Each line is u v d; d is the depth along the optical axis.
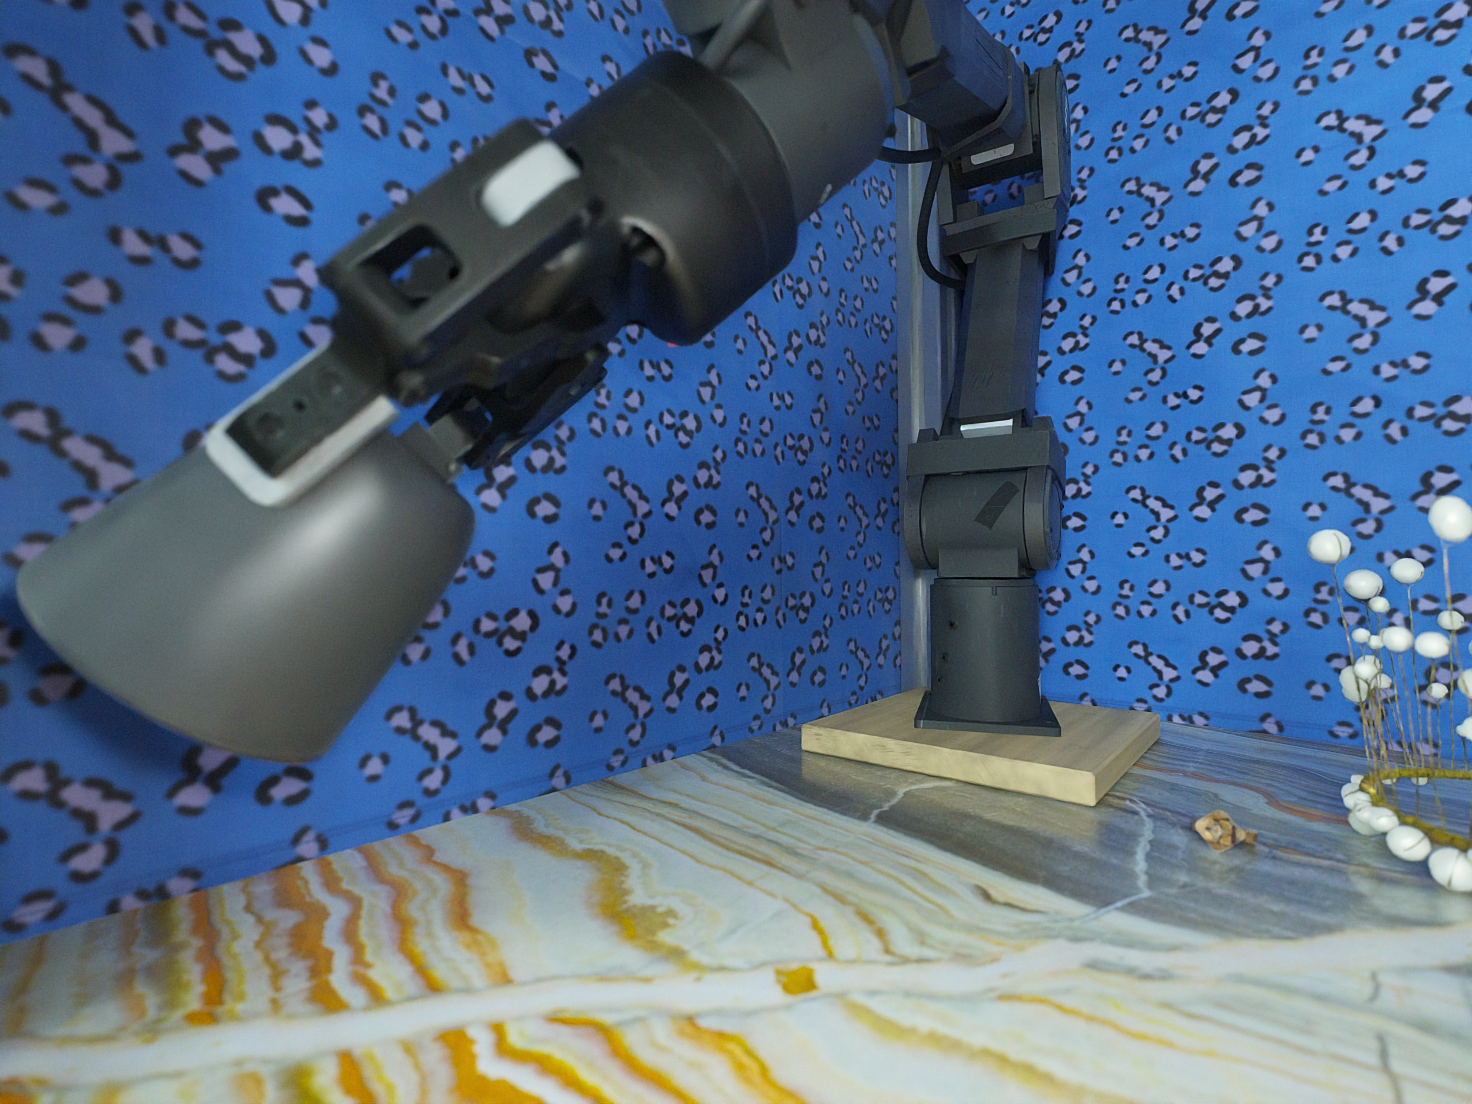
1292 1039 0.171
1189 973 0.199
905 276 0.603
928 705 0.462
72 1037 0.176
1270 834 0.297
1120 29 0.526
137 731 0.243
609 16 0.392
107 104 0.240
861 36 0.220
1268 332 0.466
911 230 0.600
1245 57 0.475
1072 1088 0.156
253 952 0.214
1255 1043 0.170
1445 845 0.285
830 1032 0.175
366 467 0.184
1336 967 0.201
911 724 0.431
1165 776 0.377
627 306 0.241
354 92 0.296
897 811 0.328
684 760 0.415
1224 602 0.481
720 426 0.451
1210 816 0.286
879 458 0.586
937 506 0.433
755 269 0.223
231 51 0.265
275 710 0.177
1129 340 0.522
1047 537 0.406
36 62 0.227
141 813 0.243
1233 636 0.478
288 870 0.271
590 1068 0.164
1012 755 0.361
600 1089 0.157
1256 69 0.470
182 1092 0.157
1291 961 0.204
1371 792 0.291
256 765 0.267
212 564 0.167
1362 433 0.434
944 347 0.587
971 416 0.455
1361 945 0.212
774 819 0.320
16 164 0.224
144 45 0.247
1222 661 0.482
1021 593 0.417
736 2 0.201
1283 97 0.461
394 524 0.187
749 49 0.214
